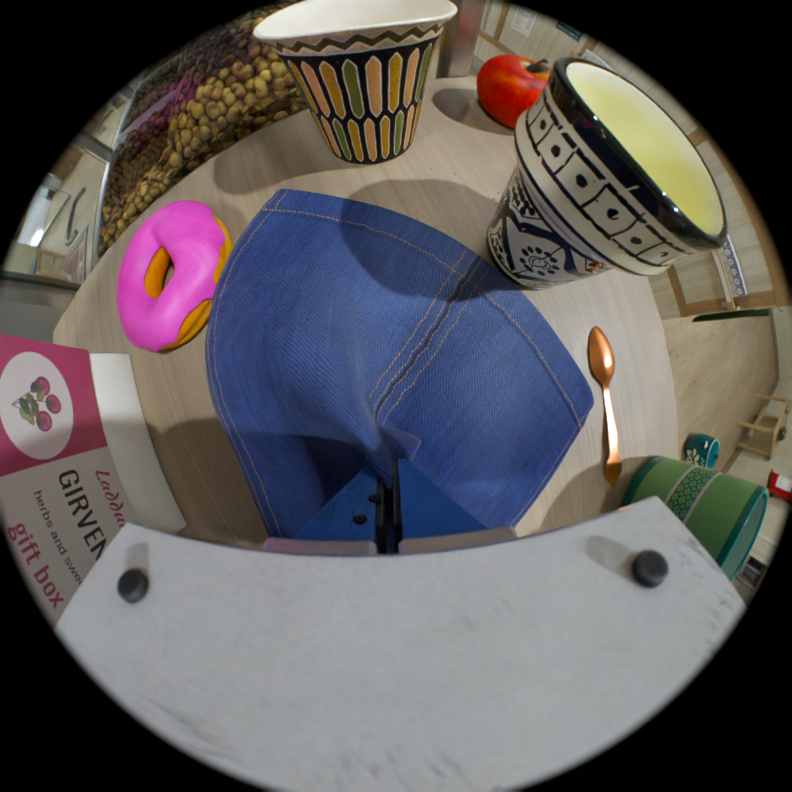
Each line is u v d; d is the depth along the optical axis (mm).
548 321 146
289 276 109
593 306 144
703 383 1015
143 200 168
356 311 122
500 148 132
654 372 147
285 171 137
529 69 74
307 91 70
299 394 89
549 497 158
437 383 146
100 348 152
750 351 958
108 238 165
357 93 71
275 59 94
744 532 62
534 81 74
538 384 146
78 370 96
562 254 87
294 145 134
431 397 147
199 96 101
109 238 166
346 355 99
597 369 144
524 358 144
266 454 115
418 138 133
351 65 52
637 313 143
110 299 147
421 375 146
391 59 51
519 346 143
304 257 118
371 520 66
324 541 56
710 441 853
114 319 149
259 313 100
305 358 90
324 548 54
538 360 145
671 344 1000
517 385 146
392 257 137
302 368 88
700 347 990
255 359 97
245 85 110
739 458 971
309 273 112
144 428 155
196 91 98
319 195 129
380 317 136
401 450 98
